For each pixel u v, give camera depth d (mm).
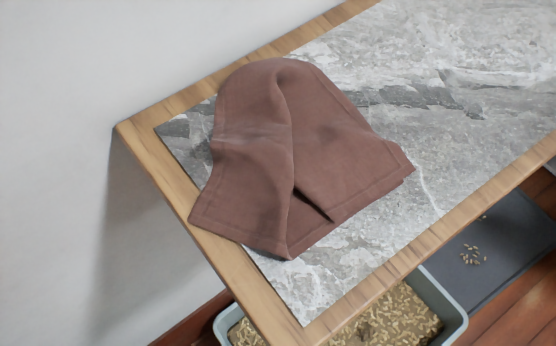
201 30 435
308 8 514
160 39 412
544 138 460
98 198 526
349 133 435
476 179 432
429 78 488
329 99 469
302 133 446
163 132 444
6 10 312
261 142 409
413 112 466
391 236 402
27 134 397
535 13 539
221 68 494
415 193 423
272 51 502
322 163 423
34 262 540
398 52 504
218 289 1079
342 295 376
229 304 1158
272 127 434
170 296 908
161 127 447
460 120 464
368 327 1181
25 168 424
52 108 393
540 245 1371
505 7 542
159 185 420
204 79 480
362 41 510
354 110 463
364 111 465
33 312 621
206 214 404
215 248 394
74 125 422
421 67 495
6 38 326
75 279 627
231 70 488
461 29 523
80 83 392
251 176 412
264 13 474
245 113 454
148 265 740
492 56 506
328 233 399
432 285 1175
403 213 413
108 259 644
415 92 479
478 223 1396
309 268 385
